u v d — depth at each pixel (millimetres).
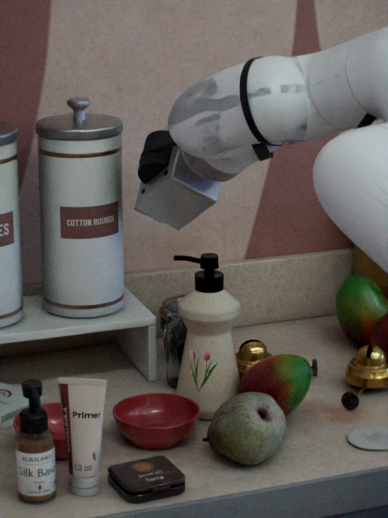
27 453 1213
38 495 1226
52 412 1380
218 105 1269
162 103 1597
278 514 1272
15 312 1471
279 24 1621
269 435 1282
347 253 1722
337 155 1103
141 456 1332
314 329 1688
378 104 1184
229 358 1409
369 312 1590
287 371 1370
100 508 1224
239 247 1685
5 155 1416
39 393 1210
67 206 1456
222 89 1265
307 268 1707
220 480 1280
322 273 1717
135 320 1493
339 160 1100
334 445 1355
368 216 1075
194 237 1660
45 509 1222
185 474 1293
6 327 1468
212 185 1419
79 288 1481
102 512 1217
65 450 1306
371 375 1473
